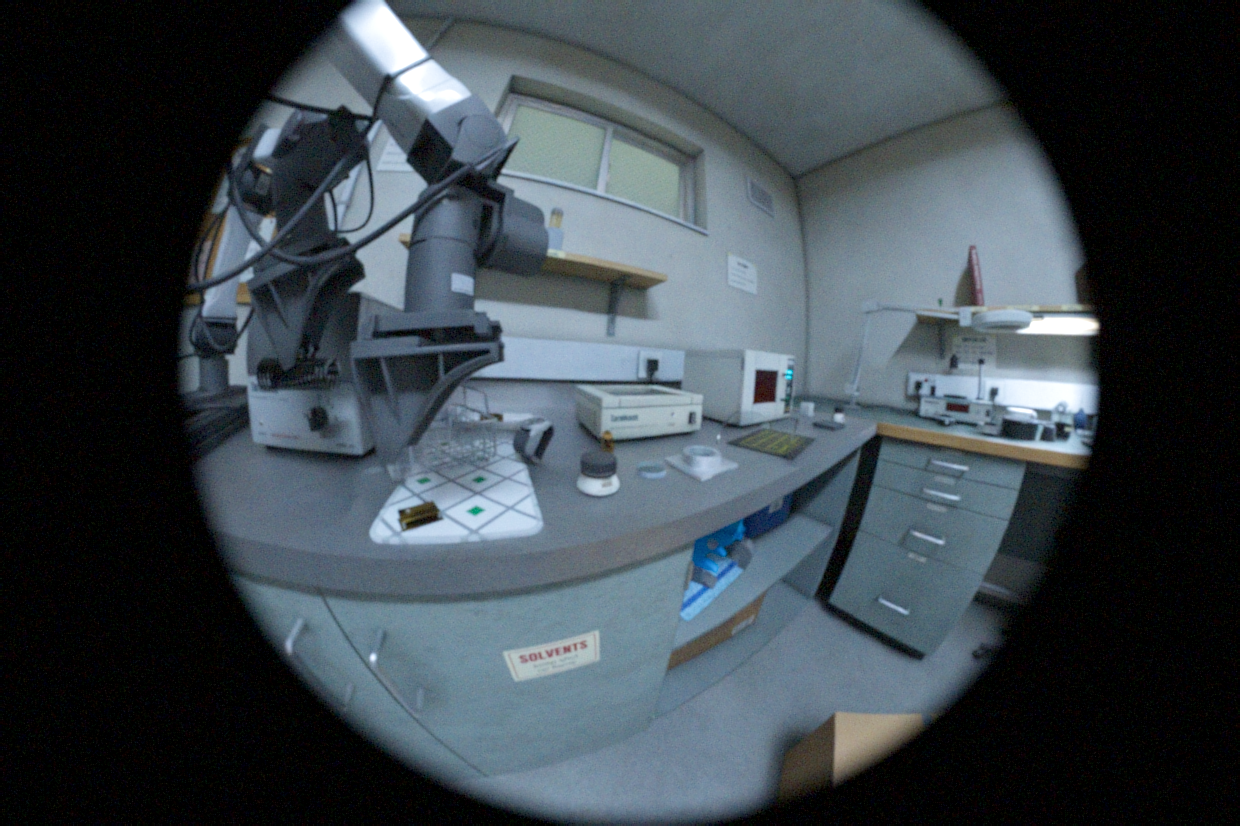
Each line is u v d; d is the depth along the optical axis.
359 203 0.399
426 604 0.127
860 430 0.528
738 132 1.087
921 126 0.566
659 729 0.309
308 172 0.083
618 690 0.226
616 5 0.438
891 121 0.644
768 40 0.508
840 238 1.161
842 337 1.197
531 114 0.683
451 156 0.124
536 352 0.647
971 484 0.330
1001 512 0.231
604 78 0.702
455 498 0.195
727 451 0.415
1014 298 0.396
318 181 0.096
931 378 0.741
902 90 0.453
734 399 0.580
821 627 0.578
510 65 0.525
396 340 0.115
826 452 0.388
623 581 0.218
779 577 0.494
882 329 0.991
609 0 0.415
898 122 0.626
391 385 0.121
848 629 0.526
